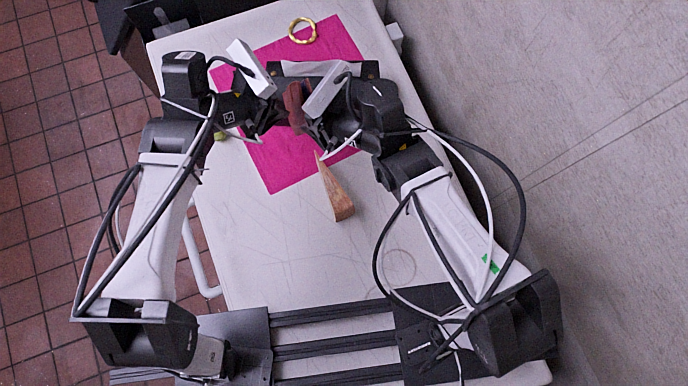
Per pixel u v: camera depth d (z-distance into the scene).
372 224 0.966
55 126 1.939
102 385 1.667
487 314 0.444
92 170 1.888
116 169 1.891
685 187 0.536
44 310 1.735
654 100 0.534
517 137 0.861
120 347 0.467
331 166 0.999
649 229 0.617
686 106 0.497
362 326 0.909
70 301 1.745
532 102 0.773
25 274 1.770
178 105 0.556
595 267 0.770
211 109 0.567
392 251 0.951
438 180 0.551
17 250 1.795
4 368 1.678
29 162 1.894
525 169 0.875
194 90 0.573
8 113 1.952
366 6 1.112
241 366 0.843
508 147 0.908
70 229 1.820
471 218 0.515
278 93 0.924
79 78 2.001
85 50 2.039
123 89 1.990
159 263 0.468
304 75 0.923
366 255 0.948
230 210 0.970
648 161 0.576
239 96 0.643
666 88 0.513
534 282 0.455
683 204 0.548
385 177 0.581
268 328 0.871
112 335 0.453
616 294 0.740
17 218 1.829
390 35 1.108
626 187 0.630
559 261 0.877
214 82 1.050
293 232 0.959
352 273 0.937
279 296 0.923
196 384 0.843
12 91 1.980
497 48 0.816
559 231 0.838
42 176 1.878
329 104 0.624
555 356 0.870
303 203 0.976
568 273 0.861
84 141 1.922
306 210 0.972
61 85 1.991
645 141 0.569
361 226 0.964
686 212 0.548
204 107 0.609
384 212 0.973
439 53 1.061
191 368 0.599
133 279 0.455
